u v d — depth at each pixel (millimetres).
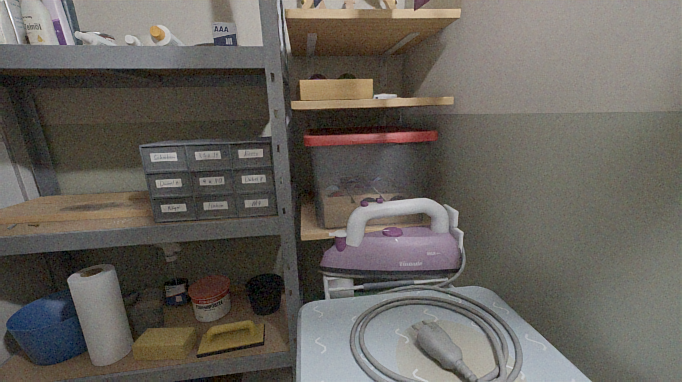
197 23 939
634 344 345
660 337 319
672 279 305
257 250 1165
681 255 297
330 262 587
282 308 1000
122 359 817
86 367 797
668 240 306
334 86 662
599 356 387
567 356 435
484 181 604
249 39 968
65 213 737
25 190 953
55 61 572
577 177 399
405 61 1013
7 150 912
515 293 534
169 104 991
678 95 292
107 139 998
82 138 989
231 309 1005
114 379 767
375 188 915
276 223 708
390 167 1138
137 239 679
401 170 1122
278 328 908
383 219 765
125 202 817
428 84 841
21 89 915
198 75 947
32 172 979
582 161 391
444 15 636
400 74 1051
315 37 742
